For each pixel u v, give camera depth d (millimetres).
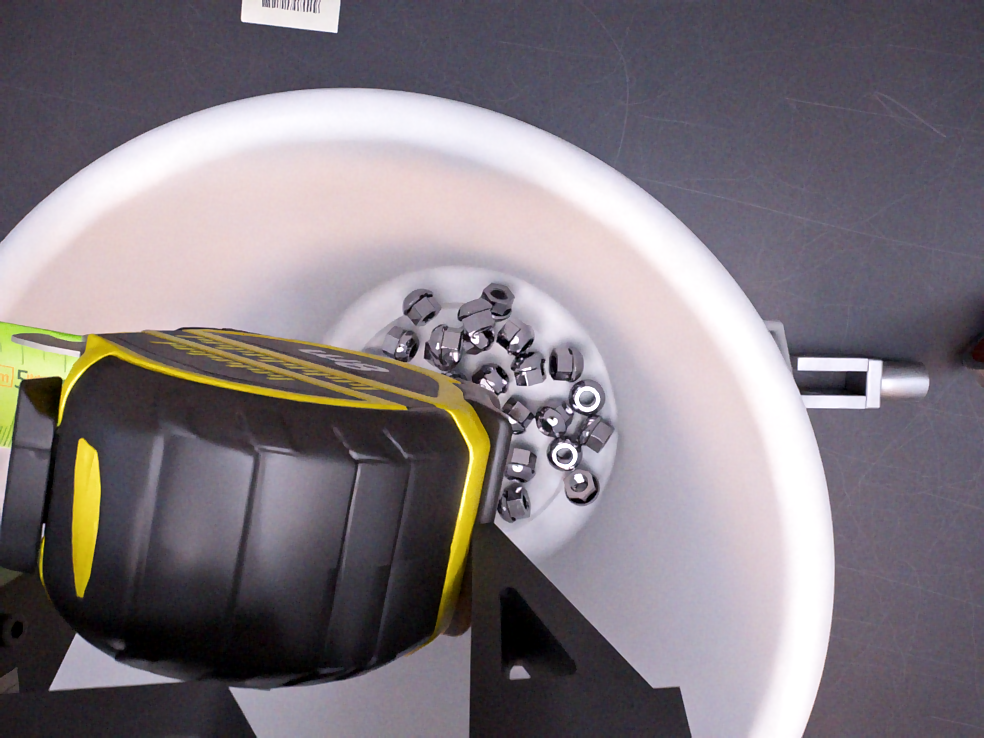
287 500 102
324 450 103
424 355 464
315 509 104
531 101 465
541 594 121
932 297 462
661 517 345
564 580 434
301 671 108
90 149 486
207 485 100
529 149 197
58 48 480
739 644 234
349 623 110
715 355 209
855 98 452
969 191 454
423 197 265
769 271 466
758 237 465
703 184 463
